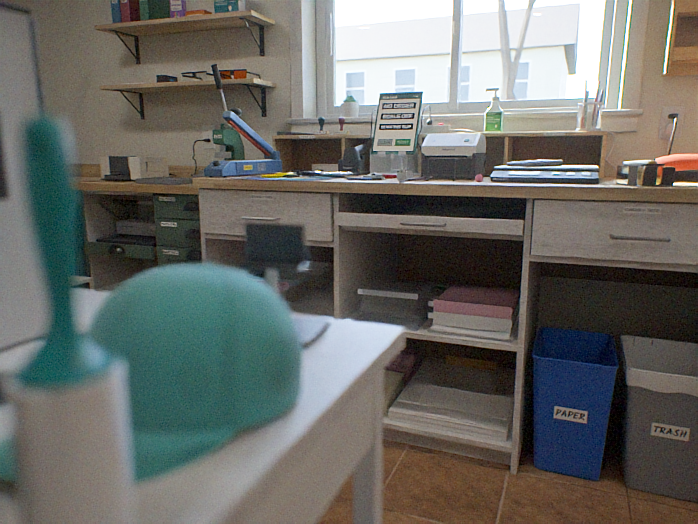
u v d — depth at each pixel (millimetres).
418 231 1752
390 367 2194
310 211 1840
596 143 2098
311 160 2549
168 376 401
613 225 1506
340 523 1528
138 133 2935
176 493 359
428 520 1543
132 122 2937
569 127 2143
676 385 1570
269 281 627
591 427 1691
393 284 2447
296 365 469
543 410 1734
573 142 2127
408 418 1885
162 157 2719
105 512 292
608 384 1643
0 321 607
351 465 618
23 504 284
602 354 1929
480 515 1563
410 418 1884
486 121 2115
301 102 2544
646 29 1998
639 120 2067
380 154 2092
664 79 2016
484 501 1625
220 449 411
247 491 366
